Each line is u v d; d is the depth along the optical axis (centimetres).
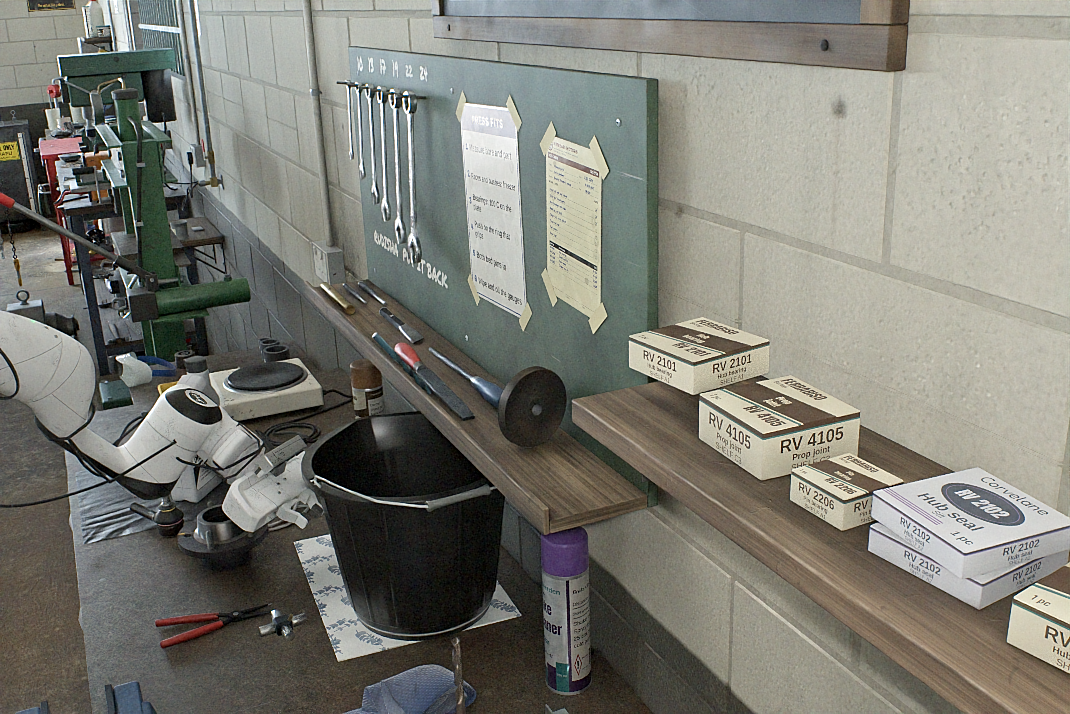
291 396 246.9
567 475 131.5
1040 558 67.1
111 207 526.8
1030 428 76.7
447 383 163.8
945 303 82.3
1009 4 72.0
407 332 185.3
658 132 116.6
